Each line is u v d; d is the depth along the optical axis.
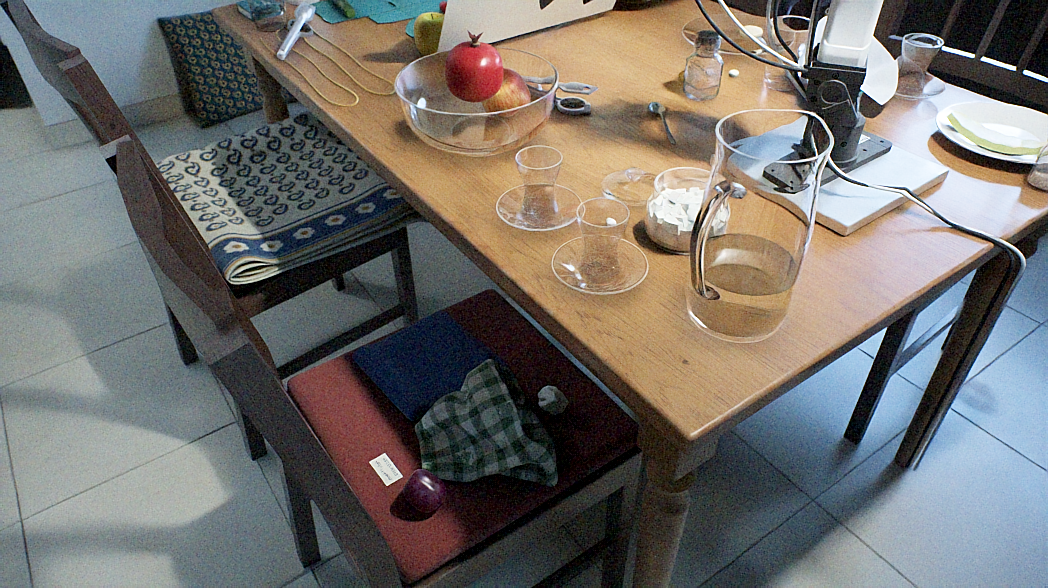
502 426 0.953
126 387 1.763
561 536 1.422
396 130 1.146
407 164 1.062
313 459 0.664
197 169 1.578
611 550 1.202
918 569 1.350
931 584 1.327
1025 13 2.433
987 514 1.434
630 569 1.365
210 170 1.587
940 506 1.451
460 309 1.248
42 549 1.431
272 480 1.542
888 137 1.086
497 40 1.377
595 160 1.056
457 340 1.178
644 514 0.891
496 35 1.362
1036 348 1.783
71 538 1.448
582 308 0.805
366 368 1.132
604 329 0.778
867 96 1.194
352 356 1.159
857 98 0.967
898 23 1.564
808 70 0.902
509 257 0.881
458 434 1.005
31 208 2.404
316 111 1.245
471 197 0.988
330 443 1.034
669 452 0.775
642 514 0.898
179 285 0.599
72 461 1.595
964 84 2.682
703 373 0.725
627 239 0.903
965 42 2.625
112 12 2.602
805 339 0.758
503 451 0.955
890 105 1.167
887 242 0.884
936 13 2.670
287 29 1.507
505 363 1.141
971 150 1.013
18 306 2.012
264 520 1.468
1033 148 1.000
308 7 1.457
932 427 1.429
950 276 0.840
